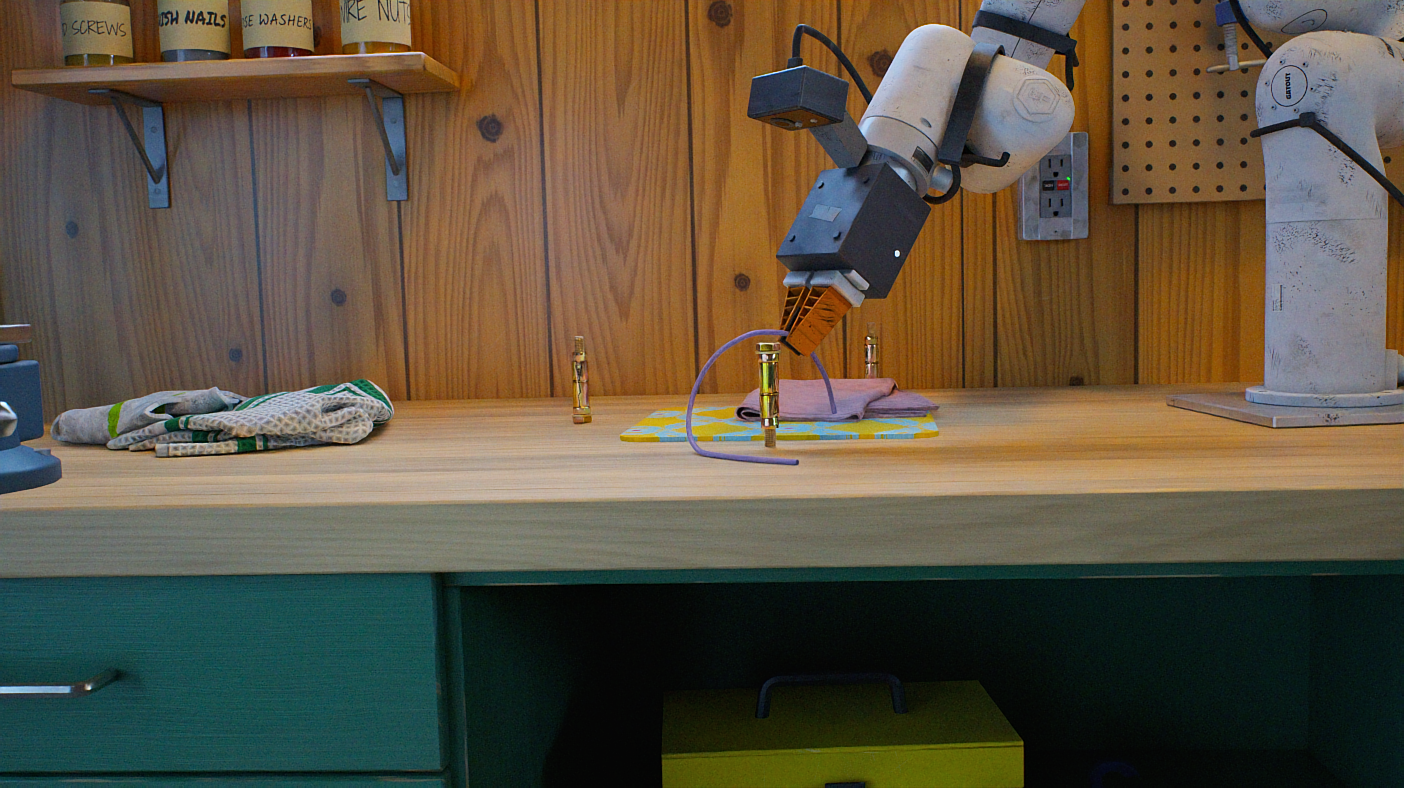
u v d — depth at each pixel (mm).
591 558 795
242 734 842
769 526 786
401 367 1508
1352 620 1344
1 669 848
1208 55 1391
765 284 1471
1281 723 1471
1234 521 768
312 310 1508
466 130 1477
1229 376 1447
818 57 1444
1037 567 817
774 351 992
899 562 783
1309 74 1065
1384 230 1086
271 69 1334
